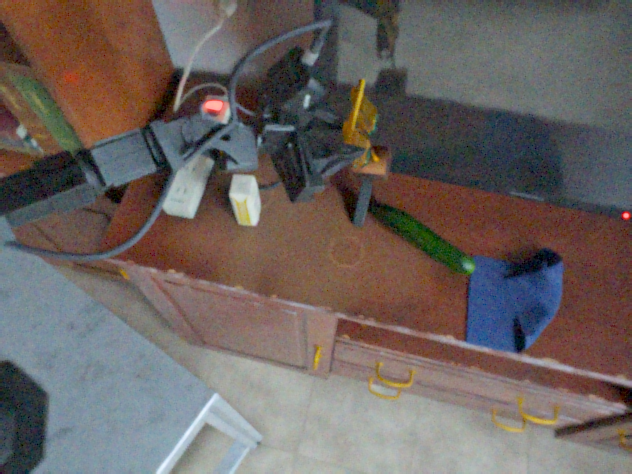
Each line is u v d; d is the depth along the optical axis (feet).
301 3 2.819
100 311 2.465
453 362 3.235
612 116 2.003
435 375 3.462
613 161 2.222
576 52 1.792
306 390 4.568
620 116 1.993
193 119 1.503
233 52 3.290
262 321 3.226
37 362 2.348
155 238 2.766
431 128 2.331
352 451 4.315
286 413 4.474
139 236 1.384
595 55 1.783
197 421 2.221
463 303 2.556
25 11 2.055
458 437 4.356
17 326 2.434
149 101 3.247
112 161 1.334
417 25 1.859
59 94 2.379
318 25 1.306
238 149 1.579
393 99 2.227
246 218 2.690
